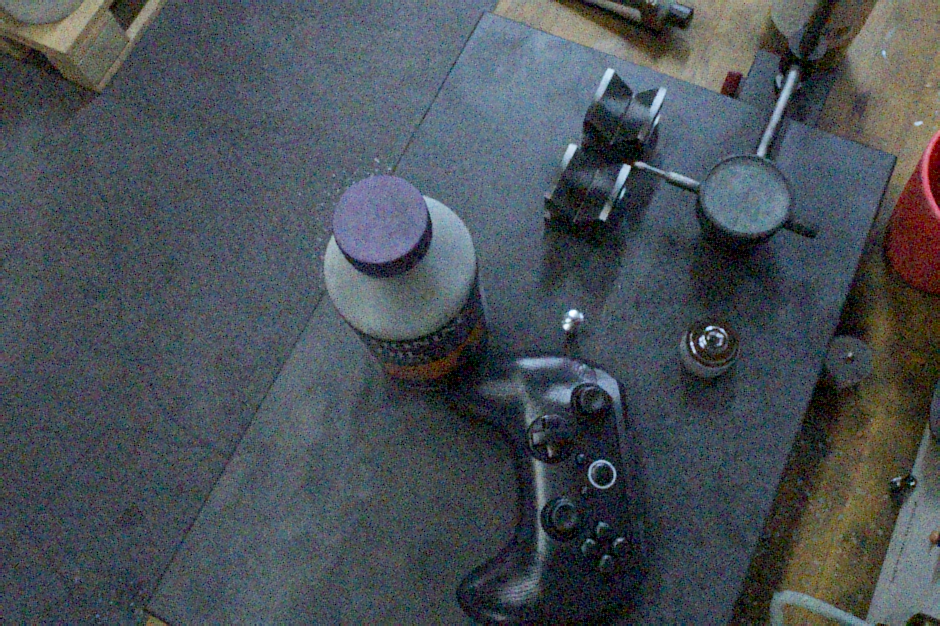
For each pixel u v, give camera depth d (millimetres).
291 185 1636
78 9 1646
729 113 531
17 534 1436
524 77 552
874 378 544
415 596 443
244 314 1547
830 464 528
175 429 1480
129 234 1625
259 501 467
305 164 1650
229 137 1685
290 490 468
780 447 456
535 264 504
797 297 485
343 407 482
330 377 489
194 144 1686
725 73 634
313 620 443
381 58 1725
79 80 1730
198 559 458
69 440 1488
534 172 526
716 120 530
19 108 1749
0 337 1568
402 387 484
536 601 398
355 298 366
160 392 1506
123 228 1630
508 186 524
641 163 490
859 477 524
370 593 445
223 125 1697
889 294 563
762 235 457
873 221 498
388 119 1672
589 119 491
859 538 511
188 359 1525
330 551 454
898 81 620
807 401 464
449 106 548
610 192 474
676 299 490
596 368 444
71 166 1689
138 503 1439
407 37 1739
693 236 503
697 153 522
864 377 517
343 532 458
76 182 1675
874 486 521
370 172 1633
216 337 1536
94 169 1683
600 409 417
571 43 558
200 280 1579
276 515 463
